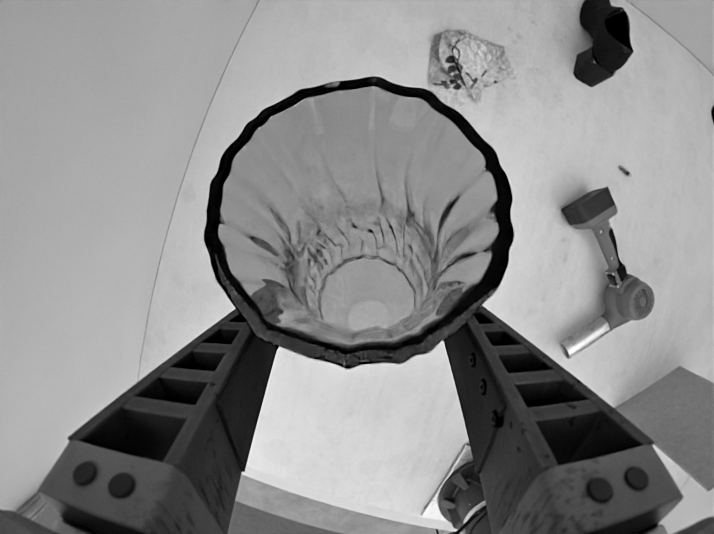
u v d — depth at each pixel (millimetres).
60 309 348
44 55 197
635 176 539
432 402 609
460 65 491
